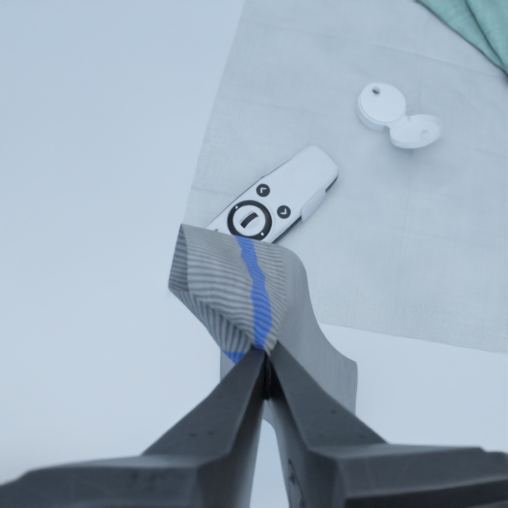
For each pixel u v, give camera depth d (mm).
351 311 292
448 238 308
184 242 137
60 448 257
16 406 258
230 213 274
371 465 51
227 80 310
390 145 315
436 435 285
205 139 300
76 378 266
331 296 292
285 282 138
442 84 329
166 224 288
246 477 90
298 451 78
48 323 269
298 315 145
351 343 289
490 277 307
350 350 288
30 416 258
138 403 268
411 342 294
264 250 142
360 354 289
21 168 283
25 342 265
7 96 290
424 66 330
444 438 286
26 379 262
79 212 283
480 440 288
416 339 294
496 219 315
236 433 75
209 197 294
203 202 293
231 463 71
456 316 299
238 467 79
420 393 289
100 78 300
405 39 333
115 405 266
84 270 277
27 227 277
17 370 262
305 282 162
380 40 330
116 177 290
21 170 283
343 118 314
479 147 323
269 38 320
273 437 274
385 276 298
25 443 256
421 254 304
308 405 85
